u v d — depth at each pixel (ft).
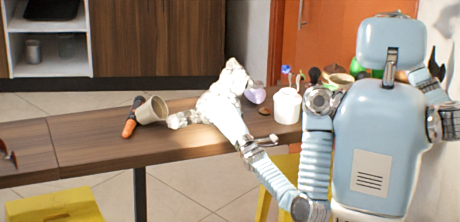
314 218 7.855
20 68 17.258
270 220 13.644
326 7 12.234
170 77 17.374
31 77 17.149
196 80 17.451
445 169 10.456
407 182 7.786
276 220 13.648
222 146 9.234
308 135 7.962
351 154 7.827
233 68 9.464
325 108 7.925
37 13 17.160
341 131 7.796
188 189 14.363
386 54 7.495
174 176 14.704
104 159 8.849
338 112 7.813
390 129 7.574
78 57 17.779
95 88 17.373
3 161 8.777
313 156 7.912
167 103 9.957
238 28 17.750
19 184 8.651
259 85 9.986
